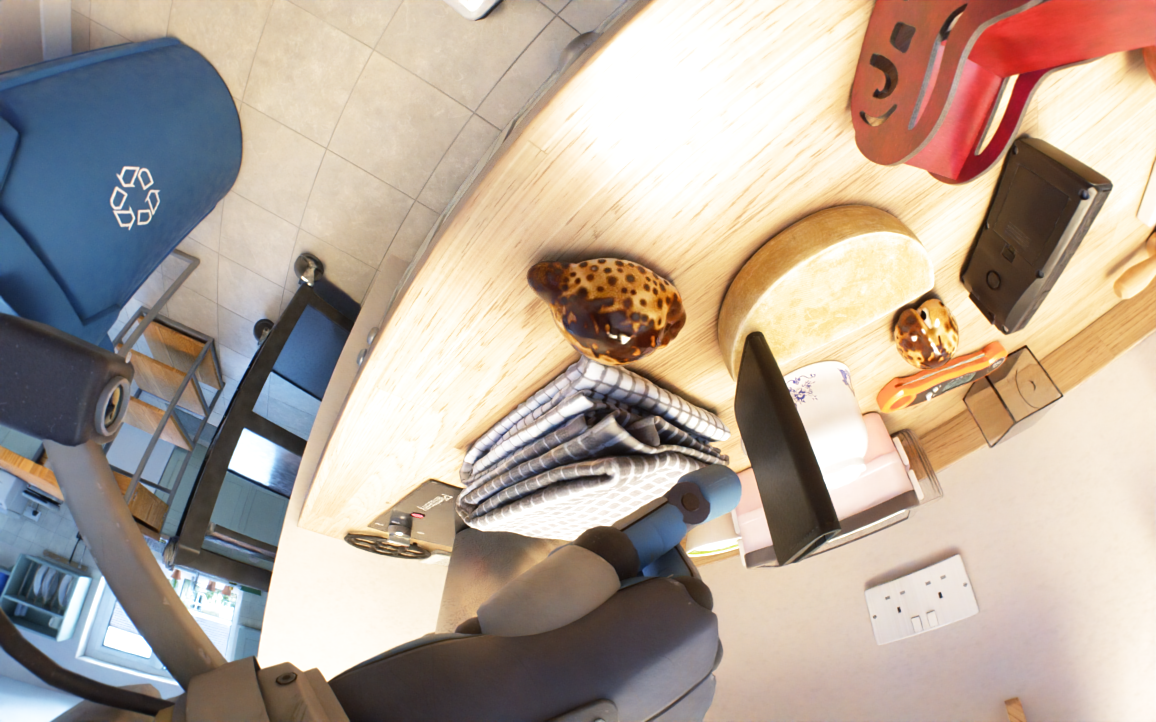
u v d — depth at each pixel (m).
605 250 0.171
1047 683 0.158
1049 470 0.263
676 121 0.126
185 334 1.261
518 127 0.145
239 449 0.817
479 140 0.904
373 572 0.639
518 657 0.055
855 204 0.153
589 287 0.156
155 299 1.066
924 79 0.074
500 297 0.188
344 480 0.367
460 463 0.332
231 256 1.018
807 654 0.403
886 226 0.139
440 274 0.173
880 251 0.144
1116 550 0.162
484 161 0.674
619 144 0.133
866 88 0.101
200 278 1.052
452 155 0.926
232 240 0.971
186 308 1.147
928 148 0.094
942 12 0.057
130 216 0.410
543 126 0.125
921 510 0.385
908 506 0.255
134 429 1.704
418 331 0.201
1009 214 0.129
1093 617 0.153
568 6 0.652
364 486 0.380
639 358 0.172
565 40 0.719
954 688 0.236
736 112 0.122
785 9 0.089
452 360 0.222
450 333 0.204
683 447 0.231
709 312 0.206
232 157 0.709
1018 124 0.068
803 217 0.160
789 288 0.159
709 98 0.118
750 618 0.499
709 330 0.218
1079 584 0.182
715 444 0.336
